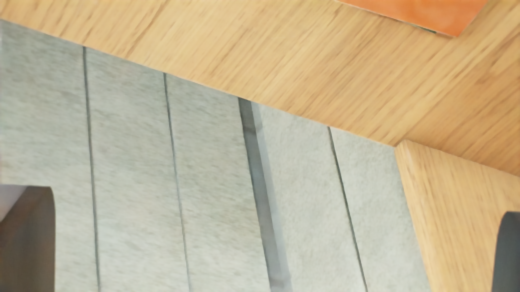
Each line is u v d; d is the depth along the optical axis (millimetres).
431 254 761
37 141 1131
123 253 1104
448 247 767
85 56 1247
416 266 1027
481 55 764
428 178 803
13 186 101
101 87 1228
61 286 1040
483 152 842
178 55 727
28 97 1160
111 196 1140
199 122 1280
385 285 1056
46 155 1126
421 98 788
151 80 1279
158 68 733
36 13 685
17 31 1209
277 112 1292
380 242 1078
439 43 750
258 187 1286
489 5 731
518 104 807
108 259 1089
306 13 714
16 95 1153
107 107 1214
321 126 1211
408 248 1042
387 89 777
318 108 782
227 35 719
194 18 705
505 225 103
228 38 721
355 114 792
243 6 703
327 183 1175
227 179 1249
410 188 797
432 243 763
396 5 700
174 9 697
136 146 1203
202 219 1191
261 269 1193
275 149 1275
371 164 1121
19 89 1160
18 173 1093
